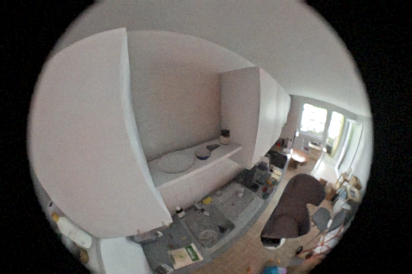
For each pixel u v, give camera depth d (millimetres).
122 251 170
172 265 278
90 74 78
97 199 133
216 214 906
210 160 515
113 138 151
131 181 195
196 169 452
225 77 595
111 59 95
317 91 901
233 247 802
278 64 658
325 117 1487
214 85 644
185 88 535
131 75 341
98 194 136
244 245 788
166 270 194
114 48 86
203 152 571
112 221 163
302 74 617
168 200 700
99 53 70
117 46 88
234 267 448
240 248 755
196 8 163
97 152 132
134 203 210
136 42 271
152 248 402
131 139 192
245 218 688
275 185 922
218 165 936
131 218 210
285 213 856
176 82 492
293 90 1744
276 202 1386
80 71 57
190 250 418
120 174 174
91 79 84
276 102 682
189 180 767
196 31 364
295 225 560
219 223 808
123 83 156
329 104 1161
